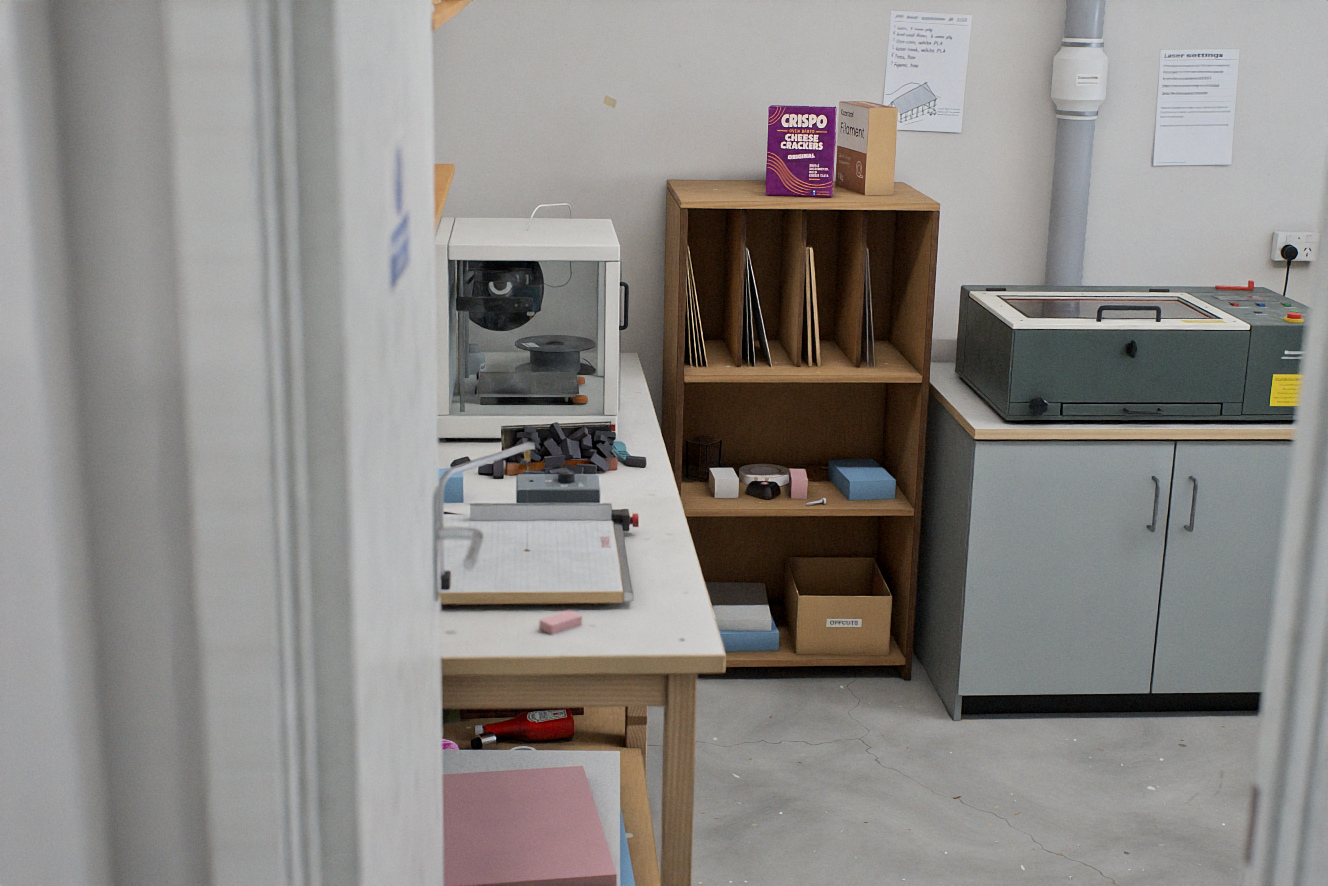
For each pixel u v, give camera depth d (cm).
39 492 125.3
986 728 420.2
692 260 456.1
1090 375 403.5
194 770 142.6
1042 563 412.4
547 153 448.3
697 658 256.5
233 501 135.4
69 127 128.4
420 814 215.2
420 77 207.0
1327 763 148.5
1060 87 442.4
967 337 439.7
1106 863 357.6
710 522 475.6
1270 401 408.4
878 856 358.6
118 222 130.5
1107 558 413.2
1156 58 453.3
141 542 137.2
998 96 452.9
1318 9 453.0
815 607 443.7
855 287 433.1
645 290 459.6
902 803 381.6
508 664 254.6
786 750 406.2
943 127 453.4
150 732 141.4
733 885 346.2
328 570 150.0
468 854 302.3
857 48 447.0
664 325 457.7
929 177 457.2
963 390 438.0
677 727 262.4
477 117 444.6
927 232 421.0
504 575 279.0
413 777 205.8
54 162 127.3
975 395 433.1
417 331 206.0
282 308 136.9
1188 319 407.8
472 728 376.7
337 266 143.1
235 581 137.1
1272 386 407.5
